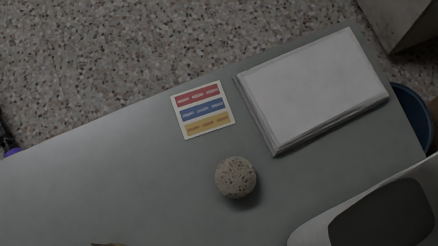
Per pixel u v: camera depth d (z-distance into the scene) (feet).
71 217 2.909
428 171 2.961
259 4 6.256
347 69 3.164
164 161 3.034
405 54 6.174
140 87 5.870
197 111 3.122
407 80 6.071
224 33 6.116
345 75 3.151
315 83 3.127
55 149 3.020
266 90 3.095
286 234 2.945
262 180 3.030
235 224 2.949
